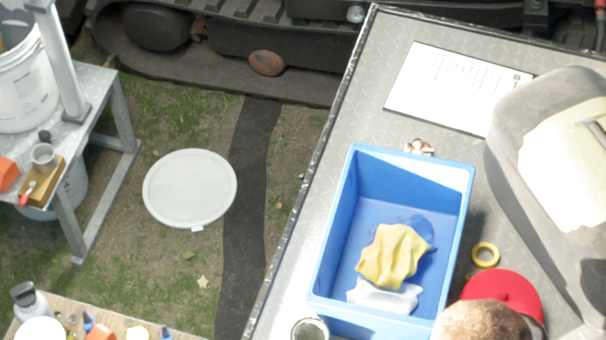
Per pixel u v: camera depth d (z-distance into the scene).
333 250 2.353
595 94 2.321
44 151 3.236
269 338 2.344
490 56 2.745
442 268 2.417
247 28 3.747
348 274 2.417
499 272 2.313
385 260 2.338
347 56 3.740
